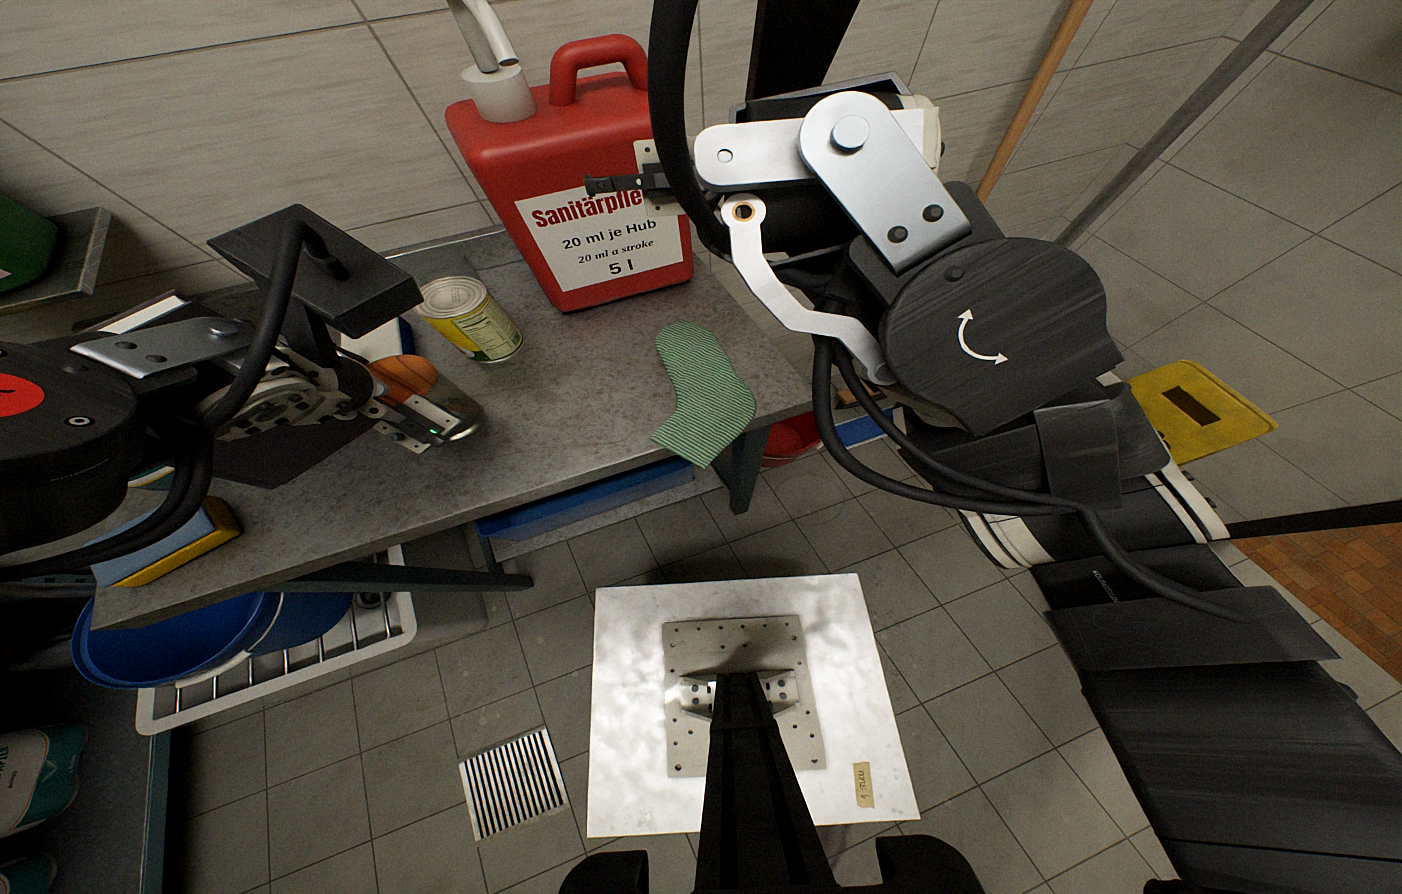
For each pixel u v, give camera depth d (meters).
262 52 0.389
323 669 0.879
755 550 1.273
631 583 1.237
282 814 1.003
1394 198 0.684
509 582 1.102
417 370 0.415
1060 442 0.161
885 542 1.273
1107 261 1.073
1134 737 0.148
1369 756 0.121
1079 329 0.139
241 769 1.048
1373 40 0.635
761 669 0.720
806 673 0.715
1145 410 0.928
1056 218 1.117
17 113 0.373
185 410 0.212
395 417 0.348
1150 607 0.164
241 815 1.004
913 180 0.122
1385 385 0.785
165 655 0.775
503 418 0.514
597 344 0.567
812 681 0.717
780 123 0.122
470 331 0.495
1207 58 0.778
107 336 0.186
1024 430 0.162
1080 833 0.944
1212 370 0.997
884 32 0.556
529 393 0.531
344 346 0.535
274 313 0.175
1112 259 1.061
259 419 0.242
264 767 1.048
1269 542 1.239
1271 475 0.997
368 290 0.222
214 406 0.214
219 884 0.946
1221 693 0.143
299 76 0.411
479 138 0.378
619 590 0.799
